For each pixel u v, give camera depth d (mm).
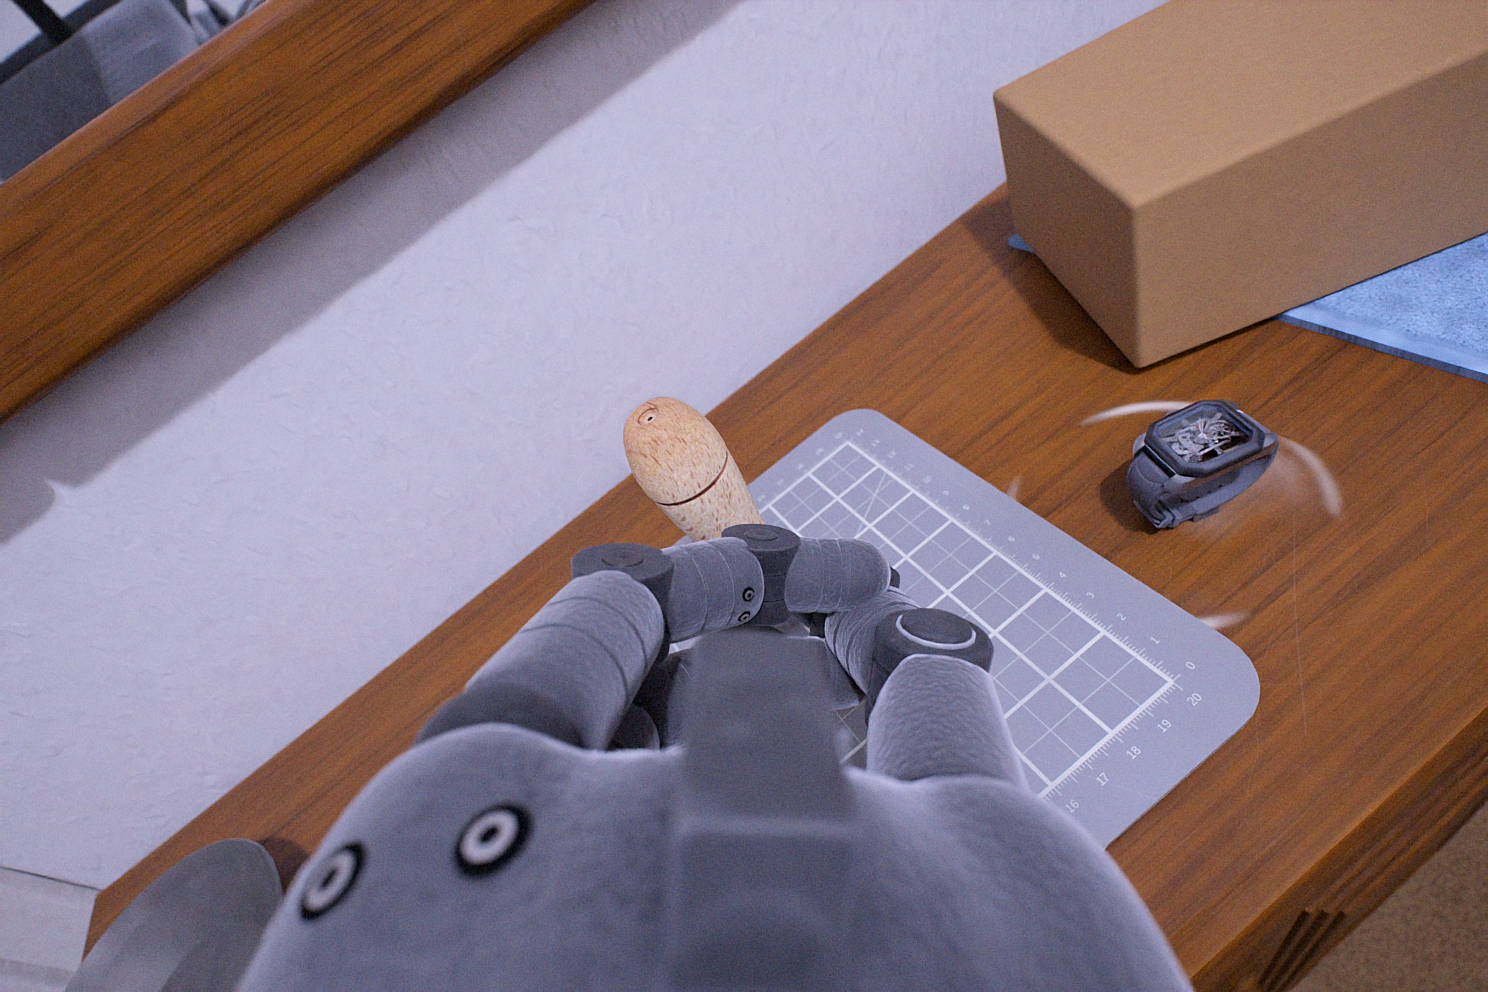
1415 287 267
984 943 66
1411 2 246
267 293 302
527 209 334
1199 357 295
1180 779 203
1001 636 253
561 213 343
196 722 385
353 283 315
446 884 70
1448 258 269
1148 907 191
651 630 143
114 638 343
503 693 104
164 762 388
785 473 355
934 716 129
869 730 143
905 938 62
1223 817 196
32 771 357
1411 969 773
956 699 134
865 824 74
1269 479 250
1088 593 249
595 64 317
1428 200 254
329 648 401
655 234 370
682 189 365
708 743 59
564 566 390
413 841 74
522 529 422
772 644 77
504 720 98
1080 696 229
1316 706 203
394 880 71
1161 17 313
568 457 413
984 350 353
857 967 58
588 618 129
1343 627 212
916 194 435
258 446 331
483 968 61
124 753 375
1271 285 273
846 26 362
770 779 55
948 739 122
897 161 417
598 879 65
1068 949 71
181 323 293
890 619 169
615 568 154
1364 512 230
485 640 381
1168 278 266
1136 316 278
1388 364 257
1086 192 276
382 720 376
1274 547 235
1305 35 260
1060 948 70
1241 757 203
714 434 226
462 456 381
